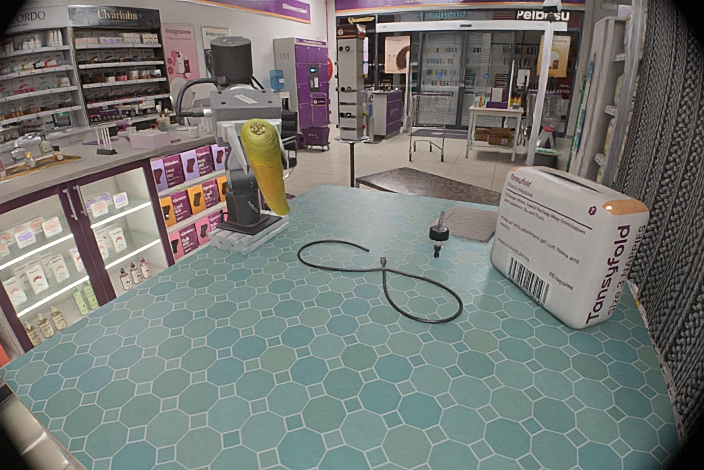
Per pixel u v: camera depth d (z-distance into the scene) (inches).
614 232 19.24
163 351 22.00
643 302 25.12
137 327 24.13
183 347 22.40
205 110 18.05
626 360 20.23
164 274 30.86
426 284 28.95
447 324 24.31
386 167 197.47
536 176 24.72
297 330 23.97
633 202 19.75
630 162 33.64
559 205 22.38
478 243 35.70
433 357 21.49
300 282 29.48
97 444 15.59
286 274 30.69
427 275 30.23
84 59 139.72
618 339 22.02
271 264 32.34
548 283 24.01
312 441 16.44
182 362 21.17
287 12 269.20
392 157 220.42
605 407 17.26
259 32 245.51
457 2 279.68
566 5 248.00
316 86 295.83
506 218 27.65
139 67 165.93
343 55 119.20
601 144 86.18
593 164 88.91
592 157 88.35
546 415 17.21
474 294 27.54
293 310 26.01
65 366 20.28
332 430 17.01
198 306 26.53
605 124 83.92
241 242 33.48
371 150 241.13
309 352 22.05
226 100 17.16
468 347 22.19
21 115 116.61
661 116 26.04
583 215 20.59
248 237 34.12
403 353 21.86
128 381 19.56
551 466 14.62
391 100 272.02
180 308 26.28
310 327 24.24
